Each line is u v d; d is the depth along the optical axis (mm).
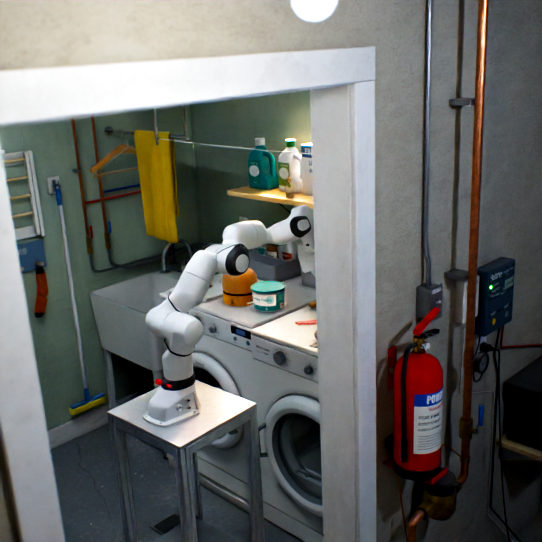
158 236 3874
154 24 1388
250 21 1557
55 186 3798
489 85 2313
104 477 3821
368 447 2177
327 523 2327
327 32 1734
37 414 1348
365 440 2158
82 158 3936
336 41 1762
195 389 2670
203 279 2609
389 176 2022
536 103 2565
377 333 2127
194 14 1450
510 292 2568
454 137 2224
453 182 2269
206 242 4540
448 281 2362
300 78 1671
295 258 3732
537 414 2734
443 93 2135
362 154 1890
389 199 2043
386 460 2290
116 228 4175
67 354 4101
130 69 1347
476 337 2576
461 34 2144
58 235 3920
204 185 4480
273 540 3262
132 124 4120
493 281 2459
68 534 3382
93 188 4019
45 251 3883
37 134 3726
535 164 2650
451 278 2317
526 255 2740
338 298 2037
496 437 2857
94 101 1307
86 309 4135
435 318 2241
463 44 2162
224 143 4247
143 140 3772
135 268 4324
